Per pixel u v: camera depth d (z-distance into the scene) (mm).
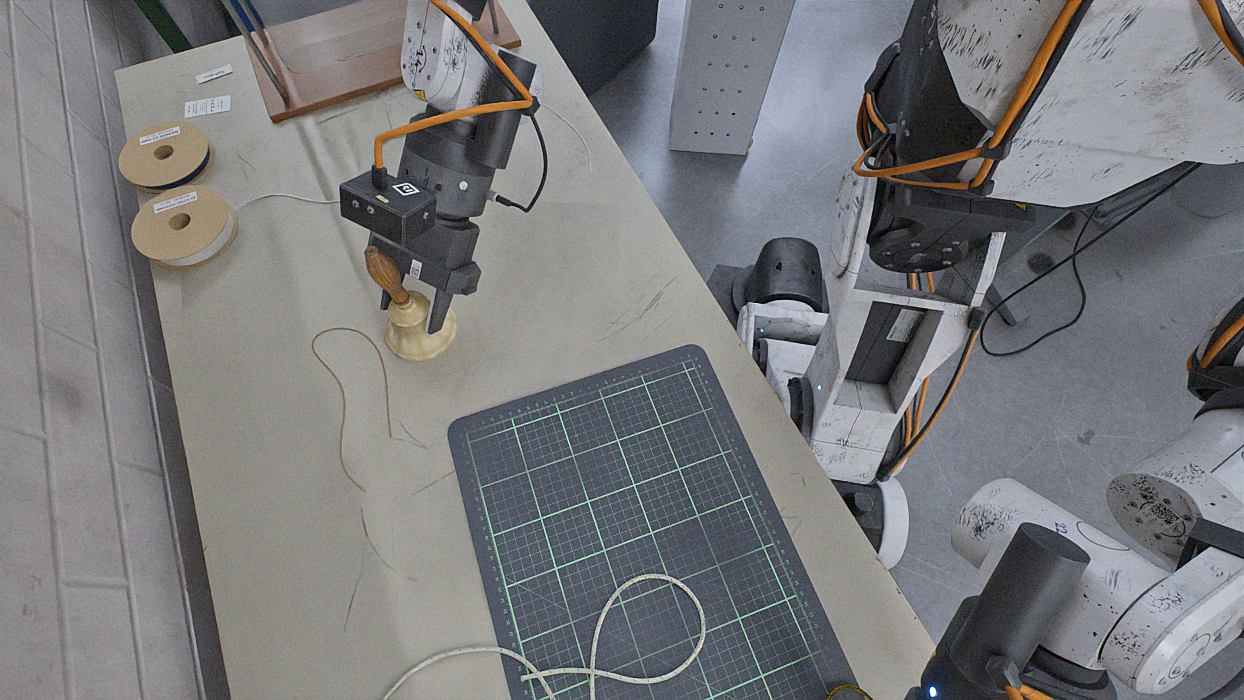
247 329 667
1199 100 351
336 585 556
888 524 1174
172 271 698
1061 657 341
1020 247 1467
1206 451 371
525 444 613
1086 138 397
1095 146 403
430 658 528
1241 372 415
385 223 487
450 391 640
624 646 536
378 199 481
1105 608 317
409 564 565
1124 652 308
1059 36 322
